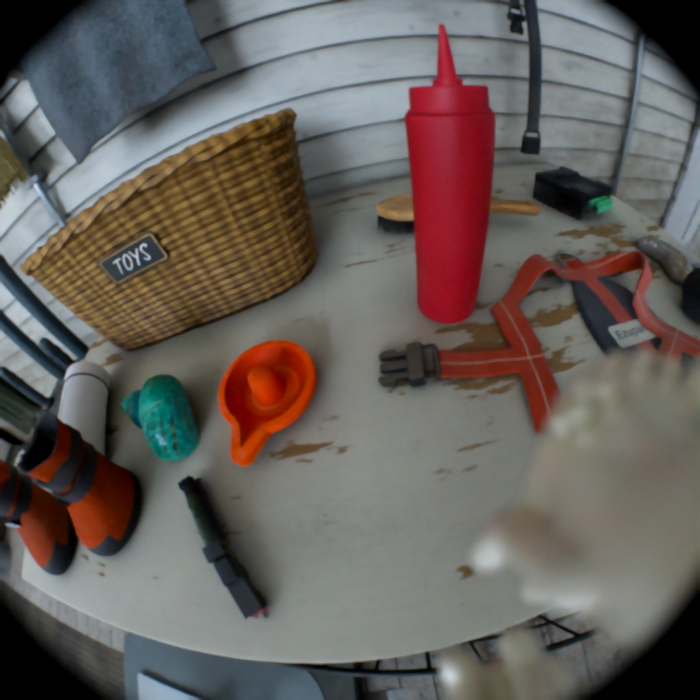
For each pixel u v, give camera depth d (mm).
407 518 137
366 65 311
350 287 276
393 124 398
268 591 120
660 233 240
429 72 321
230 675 245
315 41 272
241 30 241
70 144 216
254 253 242
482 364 186
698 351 120
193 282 241
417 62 309
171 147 358
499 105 364
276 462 175
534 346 182
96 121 209
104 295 219
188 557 137
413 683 347
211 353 257
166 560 136
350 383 204
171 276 229
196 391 230
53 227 378
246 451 162
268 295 282
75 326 580
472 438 158
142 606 112
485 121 103
